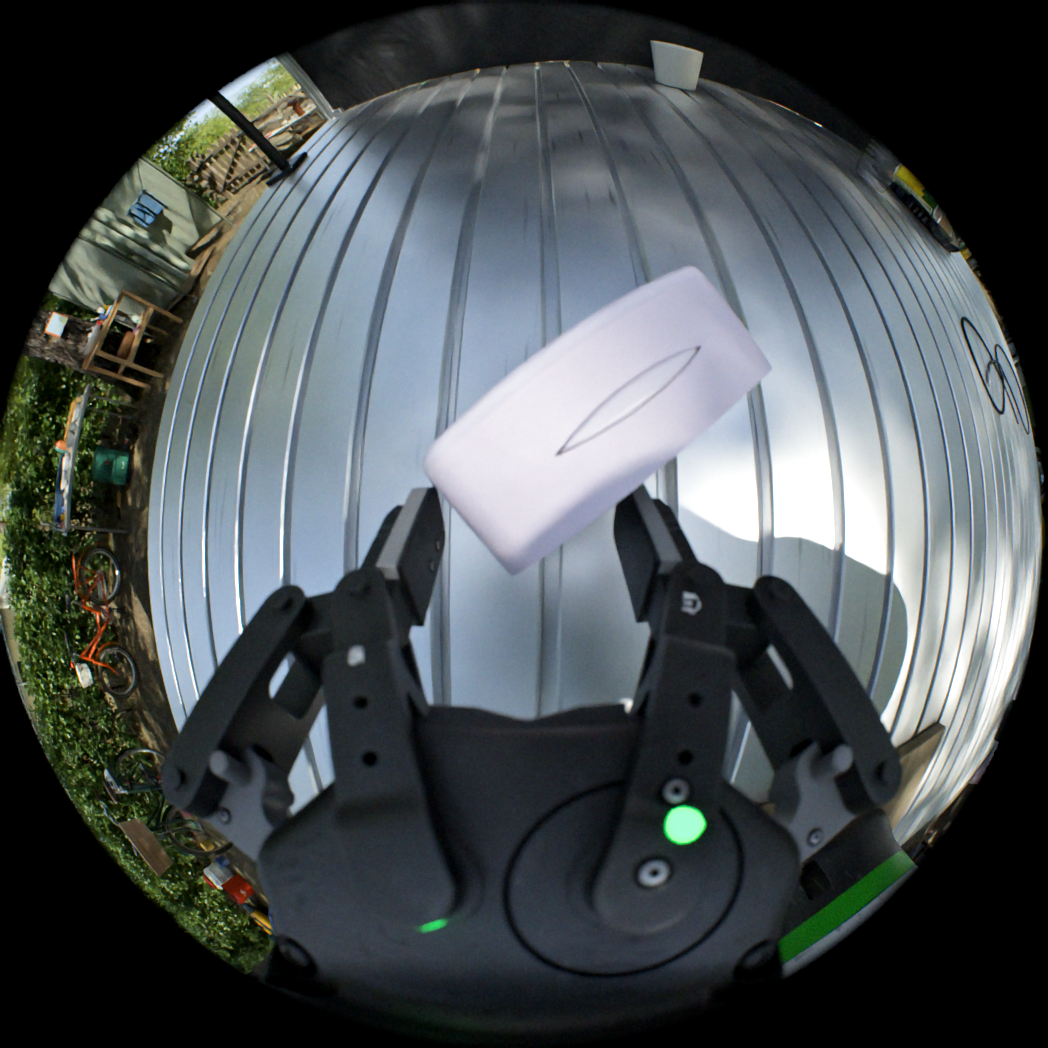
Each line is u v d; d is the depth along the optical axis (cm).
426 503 9.5
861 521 13.6
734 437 15.3
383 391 18.4
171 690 22.4
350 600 6.5
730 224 15.3
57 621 83.3
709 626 5.6
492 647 16.8
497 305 17.5
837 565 14.4
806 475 14.5
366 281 19.3
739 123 14.4
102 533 167.4
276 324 21.3
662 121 16.2
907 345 12.3
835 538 14.7
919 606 12.1
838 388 14.0
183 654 21.6
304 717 6.1
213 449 21.6
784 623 5.4
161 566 22.7
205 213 123.5
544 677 17.5
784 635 5.2
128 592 157.7
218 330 22.9
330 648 6.8
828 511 14.1
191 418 22.3
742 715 15.3
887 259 11.9
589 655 16.0
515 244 17.6
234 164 131.8
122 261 63.4
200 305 24.4
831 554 14.0
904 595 12.5
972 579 10.1
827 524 14.1
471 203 19.3
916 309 11.6
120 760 95.0
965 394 10.2
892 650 12.5
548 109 18.2
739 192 15.8
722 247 15.4
